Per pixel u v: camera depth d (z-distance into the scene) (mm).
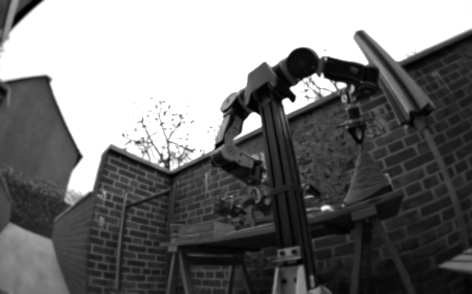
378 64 1116
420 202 922
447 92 1004
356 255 533
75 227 1826
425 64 1169
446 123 960
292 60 607
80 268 1340
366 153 746
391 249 478
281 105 653
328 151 1420
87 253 1317
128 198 1893
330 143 1436
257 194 1636
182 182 2301
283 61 649
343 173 1299
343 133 1403
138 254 1718
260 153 1787
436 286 645
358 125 777
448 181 702
